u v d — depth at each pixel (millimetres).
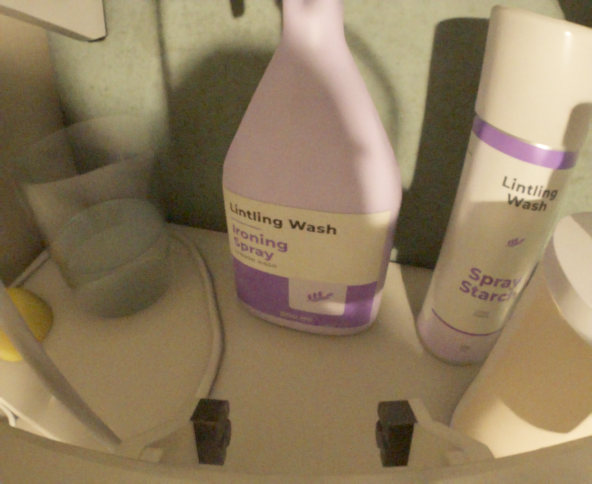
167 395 210
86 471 68
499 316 192
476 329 199
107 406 201
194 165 305
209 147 290
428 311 224
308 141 170
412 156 246
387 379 217
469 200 169
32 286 282
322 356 232
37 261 297
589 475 56
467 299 191
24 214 293
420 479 69
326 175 174
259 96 171
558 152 130
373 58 214
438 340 220
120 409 201
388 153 176
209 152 293
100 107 295
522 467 65
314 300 222
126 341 241
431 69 207
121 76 271
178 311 263
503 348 138
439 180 250
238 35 229
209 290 270
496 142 144
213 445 109
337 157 170
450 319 206
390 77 218
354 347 237
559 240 111
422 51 202
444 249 200
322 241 194
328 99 158
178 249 318
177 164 309
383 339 241
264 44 228
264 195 189
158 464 76
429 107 222
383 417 115
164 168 316
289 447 186
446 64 202
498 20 121
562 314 99
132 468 72
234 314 261
